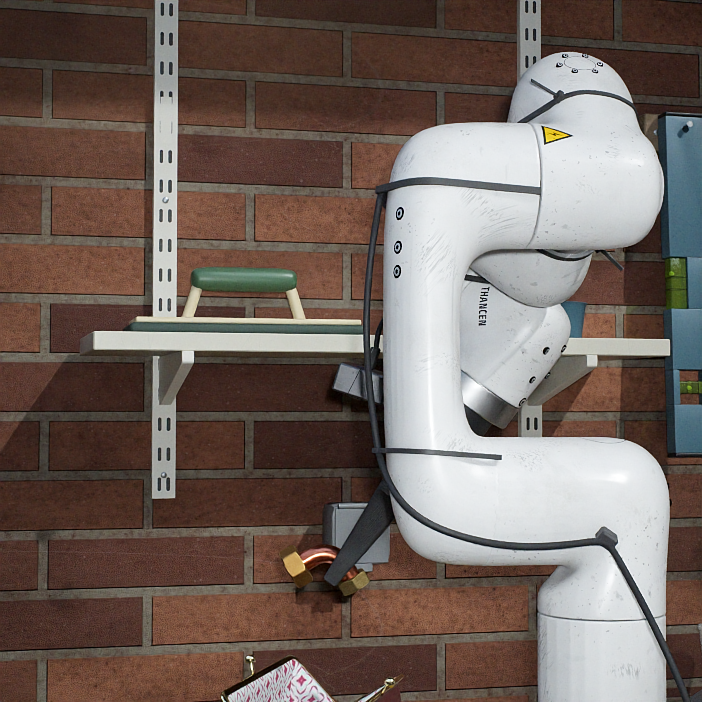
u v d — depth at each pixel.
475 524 0.906
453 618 1.706
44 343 1.602
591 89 0.981
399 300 0.924
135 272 1.629
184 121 1.649
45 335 1.603
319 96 1.689
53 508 1.598
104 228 1.623
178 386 1.538
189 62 1.653
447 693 1.701
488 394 1.164
